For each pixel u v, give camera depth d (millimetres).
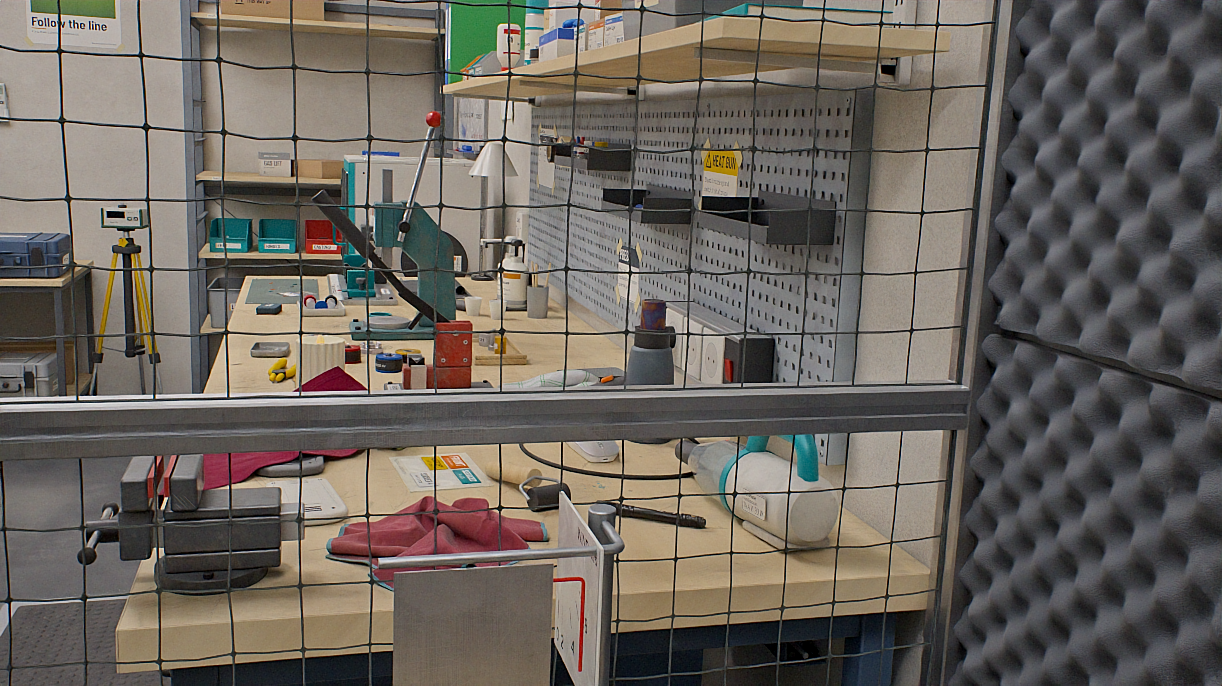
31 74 4806
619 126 2279
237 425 895
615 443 1560
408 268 3448
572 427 959
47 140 4868
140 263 4561
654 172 2056
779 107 1513
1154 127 864
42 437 860
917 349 1229
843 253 1340
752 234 1379
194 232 4658
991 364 1060
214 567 1078
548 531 1264
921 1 1217
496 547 1191
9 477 4197
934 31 1107
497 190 3887
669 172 1969
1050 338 961
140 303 4552
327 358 1765
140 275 4563
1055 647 969
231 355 2130
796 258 1464
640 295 2146
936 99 1189
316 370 1761
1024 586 999
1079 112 929
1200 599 819
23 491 4049
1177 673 835
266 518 1083
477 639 786
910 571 1190
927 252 1208
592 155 2180
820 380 1399
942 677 1106
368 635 1042
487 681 794
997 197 1023
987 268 1034
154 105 4949
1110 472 897
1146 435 860
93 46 4845
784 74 1562
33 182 4884
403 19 5147
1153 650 852
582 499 1378
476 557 772
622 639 1142
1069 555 940
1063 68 962
